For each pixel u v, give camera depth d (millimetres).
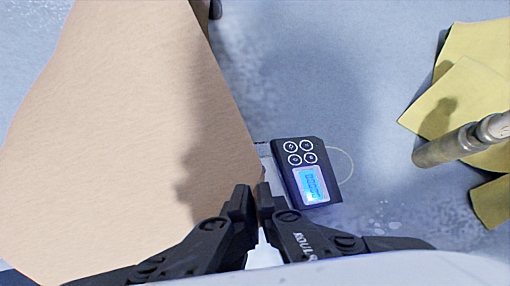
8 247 101
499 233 179
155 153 86
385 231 166
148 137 84
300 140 115
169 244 98
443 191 169
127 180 88
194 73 77
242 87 144
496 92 144
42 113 82
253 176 99
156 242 98
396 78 157
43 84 83
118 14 68
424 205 168
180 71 76
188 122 84
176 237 97
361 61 153
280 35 145
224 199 97
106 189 88
